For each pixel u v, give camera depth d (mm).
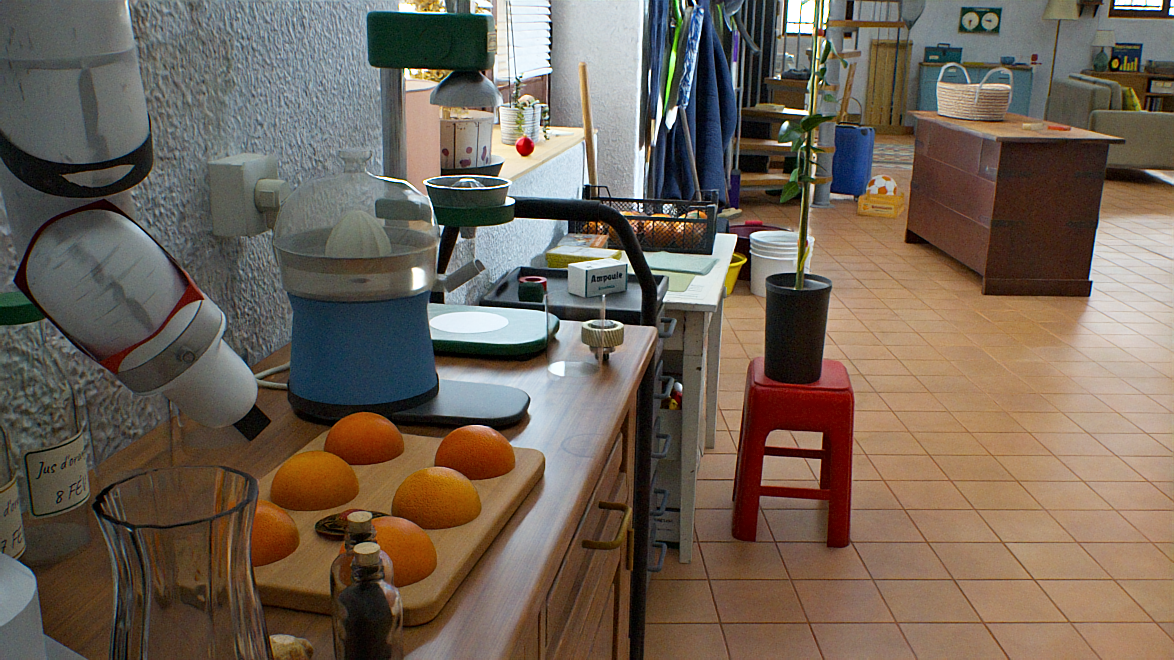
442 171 2355
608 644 1447
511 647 754
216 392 733
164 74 1117
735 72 7272
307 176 1465
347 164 1594
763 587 2673
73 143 634
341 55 1546
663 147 4884
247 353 1334
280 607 788
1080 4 12359
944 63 12534
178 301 698
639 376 1340
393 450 1006
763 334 4780
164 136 1125
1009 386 4182
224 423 750
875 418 3815
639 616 1875
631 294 2438
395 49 1316
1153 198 8747
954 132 5964
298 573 801
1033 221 5458
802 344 2780
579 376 1302
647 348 1425
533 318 1458
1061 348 4683
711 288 2700
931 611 2585
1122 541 2956
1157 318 5197
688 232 3058
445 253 1738
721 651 2401
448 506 876
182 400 736
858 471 3368
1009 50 12657
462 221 1337
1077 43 12520
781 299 2757
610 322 1358
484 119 2414
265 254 1362
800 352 2788
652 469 2495
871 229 7190
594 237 3037
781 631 2485
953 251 5961
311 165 1474
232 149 1263
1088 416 3886
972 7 12571
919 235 6516
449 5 1369
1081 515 3106
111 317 678
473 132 2396
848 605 2602
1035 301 5455
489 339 1361
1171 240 7073
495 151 2982
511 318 1455
